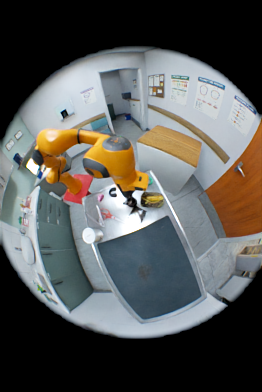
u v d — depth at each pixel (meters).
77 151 2.041
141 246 0.448
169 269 0.368
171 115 1.198
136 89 1.449
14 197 0.376
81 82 0.495
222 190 0.808
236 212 0.610
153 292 0.300
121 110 3.160
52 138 0.172
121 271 0.385
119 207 0.562
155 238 0.461
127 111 3.067
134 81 1.192
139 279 0.356
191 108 0.745
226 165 0.723
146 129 2.357
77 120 1.310
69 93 0.592
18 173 0.490
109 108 2.537
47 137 0.160
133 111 2.243
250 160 0.282
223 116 0.392
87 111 1.246
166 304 0.228
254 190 0.305
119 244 0.460
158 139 0.953
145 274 0.369
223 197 0.815
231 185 0.640
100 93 0.969
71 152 1.951
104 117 1.513
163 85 0.753
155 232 0.476
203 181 1.294
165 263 0.389
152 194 0.526
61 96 0.530
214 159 0.893
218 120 0.499
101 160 0.206
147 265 0.395
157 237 0.462
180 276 0.333
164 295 0.277
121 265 0.403
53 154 0.217
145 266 0.393
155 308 0.218
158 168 1.152
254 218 0.299
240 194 0.522
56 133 0.178
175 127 1.332
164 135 0.991
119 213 0.546
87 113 1.291
